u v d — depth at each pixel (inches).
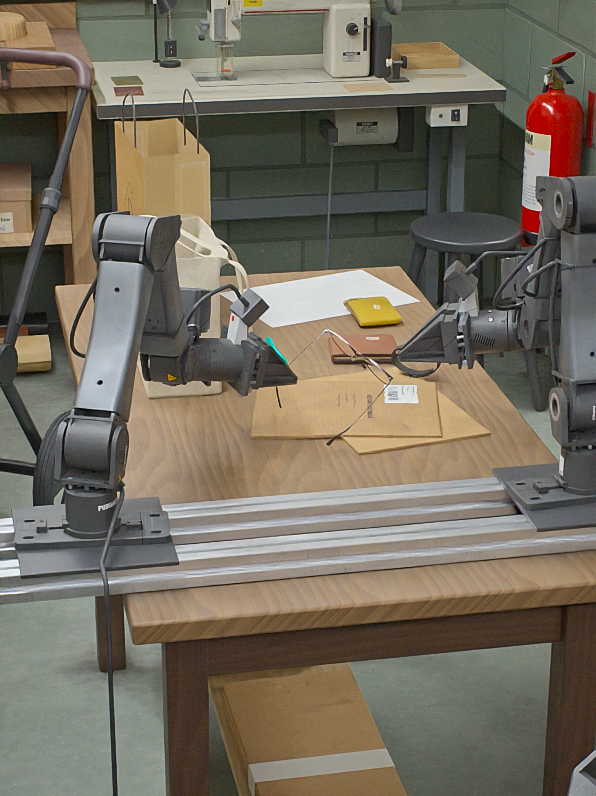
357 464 101.09
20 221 189.28
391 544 88.70
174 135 126.54
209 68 198.69
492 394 110.98
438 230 182.91
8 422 184.77
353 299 125.33
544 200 91.47
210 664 88.26
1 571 85.44
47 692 135.80
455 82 192.19
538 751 128.53
